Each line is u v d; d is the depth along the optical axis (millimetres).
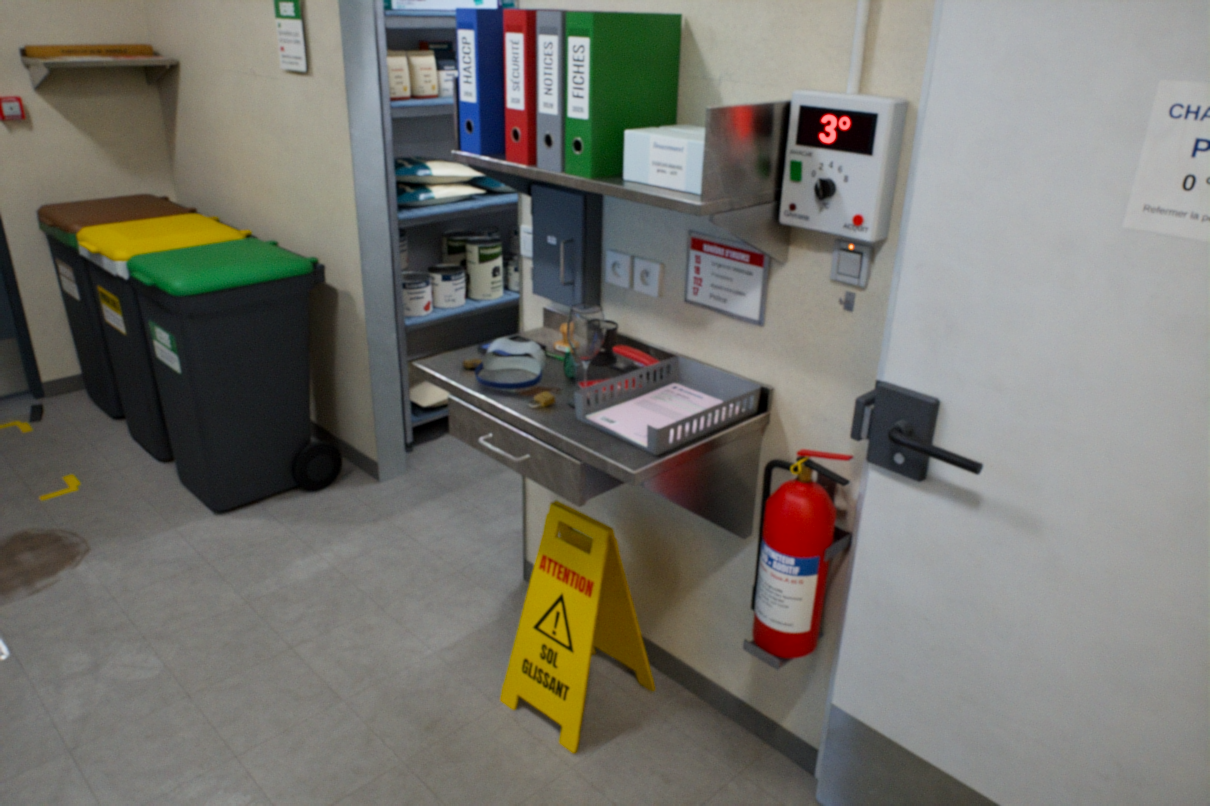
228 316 3110
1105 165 1373
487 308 3998
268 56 3383
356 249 3290
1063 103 1392
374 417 3514
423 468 3750
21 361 4234
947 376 1650
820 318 1931
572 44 1834
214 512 3396
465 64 2097
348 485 3606
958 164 1533
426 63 3475
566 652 2346
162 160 4345
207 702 2488
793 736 2315
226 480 3324
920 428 1693
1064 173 1417
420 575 3056
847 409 1943
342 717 2448
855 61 1693
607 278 2348
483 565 3119
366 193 3199
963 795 1869
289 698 2509
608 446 1907
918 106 1657
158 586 2967
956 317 1608
